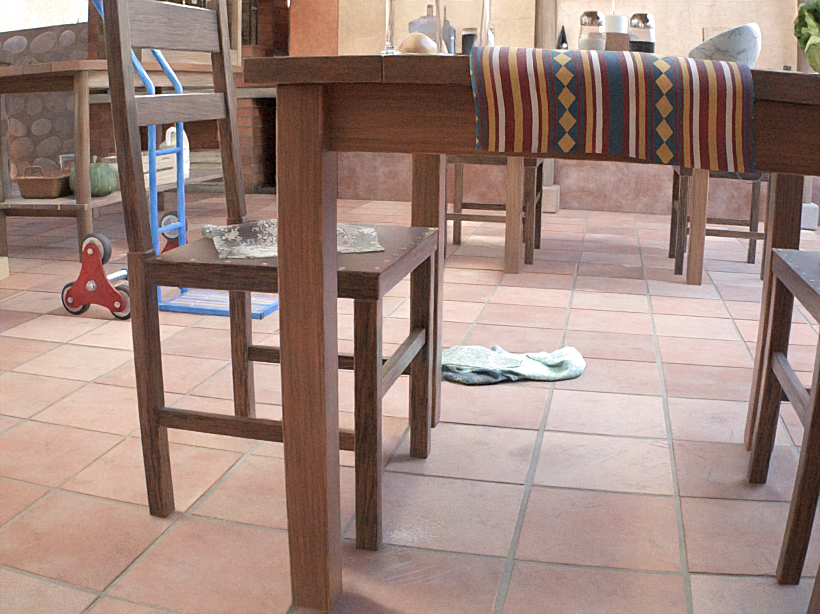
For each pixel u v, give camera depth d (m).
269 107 6.170
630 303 2.981
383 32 5.406
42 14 7.888
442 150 1.001
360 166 5.645
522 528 1.418
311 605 1.168
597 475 1.619
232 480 1.584
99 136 6.194
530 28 5.189
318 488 1.120
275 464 1.662
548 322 2.725
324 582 1.154
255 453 1.712
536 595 1.212
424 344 1.643
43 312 2.769
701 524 1.408
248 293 1.727
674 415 1.924
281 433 1.336
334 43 5.494
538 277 3.383
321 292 1.056
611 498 1.521
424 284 1.616
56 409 1.902
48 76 3.916
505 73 0.890
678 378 2.184
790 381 1.324
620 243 4.200
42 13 7.886
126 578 1.225
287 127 1.018
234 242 1.413
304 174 1.026
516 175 3.348
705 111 0.843
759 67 4.905
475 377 2.134
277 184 1.037
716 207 5.170
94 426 1.815
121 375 2.158
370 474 1.307
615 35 1.236
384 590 1.229
